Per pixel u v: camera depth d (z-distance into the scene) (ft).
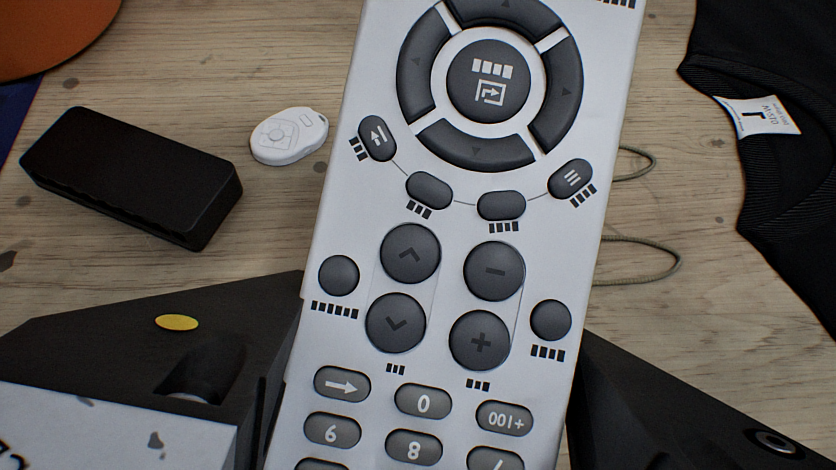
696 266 1.277
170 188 1.282
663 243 1.307
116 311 0.286
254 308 0.329
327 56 1.615
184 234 1.234
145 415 0.202
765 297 1.239
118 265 1.283
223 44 1.641
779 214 1.337
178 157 1.326
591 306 1.230
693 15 1.699
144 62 1.606
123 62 1.606
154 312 0.295
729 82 1.550
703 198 1.369
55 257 1.294
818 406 1.120
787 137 1.453
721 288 1.250
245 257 1.292
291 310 0.338
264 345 0.285
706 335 1.196
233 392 0.237
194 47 1.635
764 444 0.295
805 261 1.272
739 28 1.653
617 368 0.360
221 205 1.304
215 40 1.650
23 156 1.330
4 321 1.216
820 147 1.436
